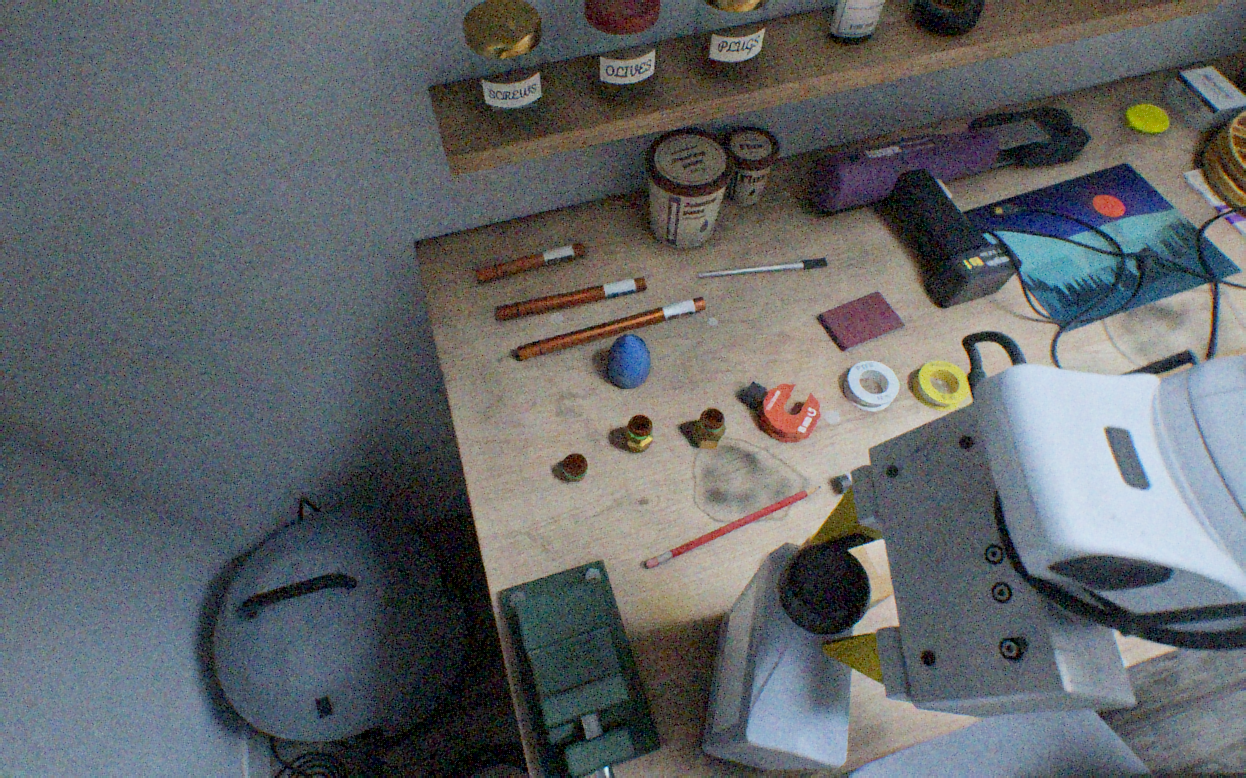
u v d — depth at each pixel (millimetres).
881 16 674
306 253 753
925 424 323
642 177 808
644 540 604
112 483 1011
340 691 939
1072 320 707
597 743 450
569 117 603
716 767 516
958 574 287
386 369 976
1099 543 195
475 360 700
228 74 567
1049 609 254
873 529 353
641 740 514
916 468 320
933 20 650
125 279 710
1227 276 744
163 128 589
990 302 731
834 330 704
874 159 742
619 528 609
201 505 1141
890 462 334
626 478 633
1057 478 204
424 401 1077
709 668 551
